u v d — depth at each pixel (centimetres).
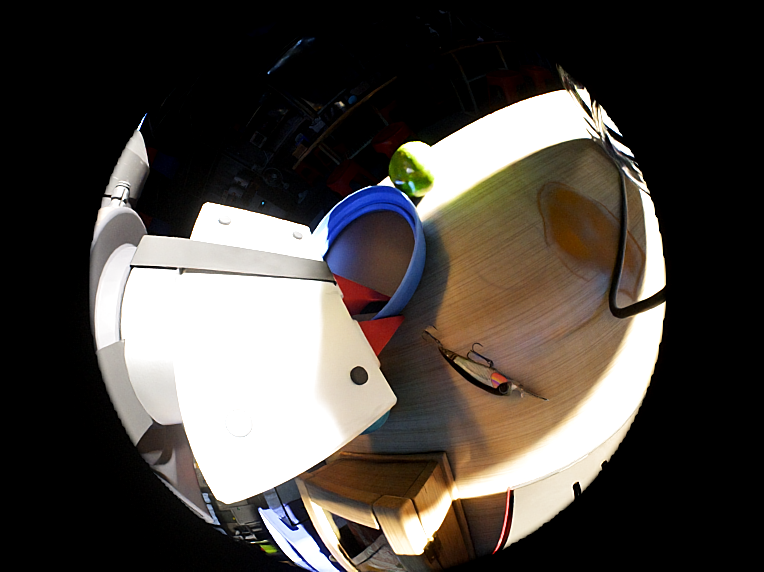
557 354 6.8
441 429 9.8
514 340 9.0
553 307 7.8
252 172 237.9
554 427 5.2
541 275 8.7
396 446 11.1
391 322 11.9
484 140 13.7
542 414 6.1
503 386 7.8
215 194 237.6
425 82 102.4
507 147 11.8
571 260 7.3
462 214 13.7
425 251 14.5
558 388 6.1
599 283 5.6
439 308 13.0
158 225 92.4
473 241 12.6
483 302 11.0
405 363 13.3
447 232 14.2
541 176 9.3
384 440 11.9
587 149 5.4
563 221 7.9
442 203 15.3
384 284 16.4
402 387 12.8
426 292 14.0
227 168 207.9
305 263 6.7
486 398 8.9
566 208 7.8
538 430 5.8
